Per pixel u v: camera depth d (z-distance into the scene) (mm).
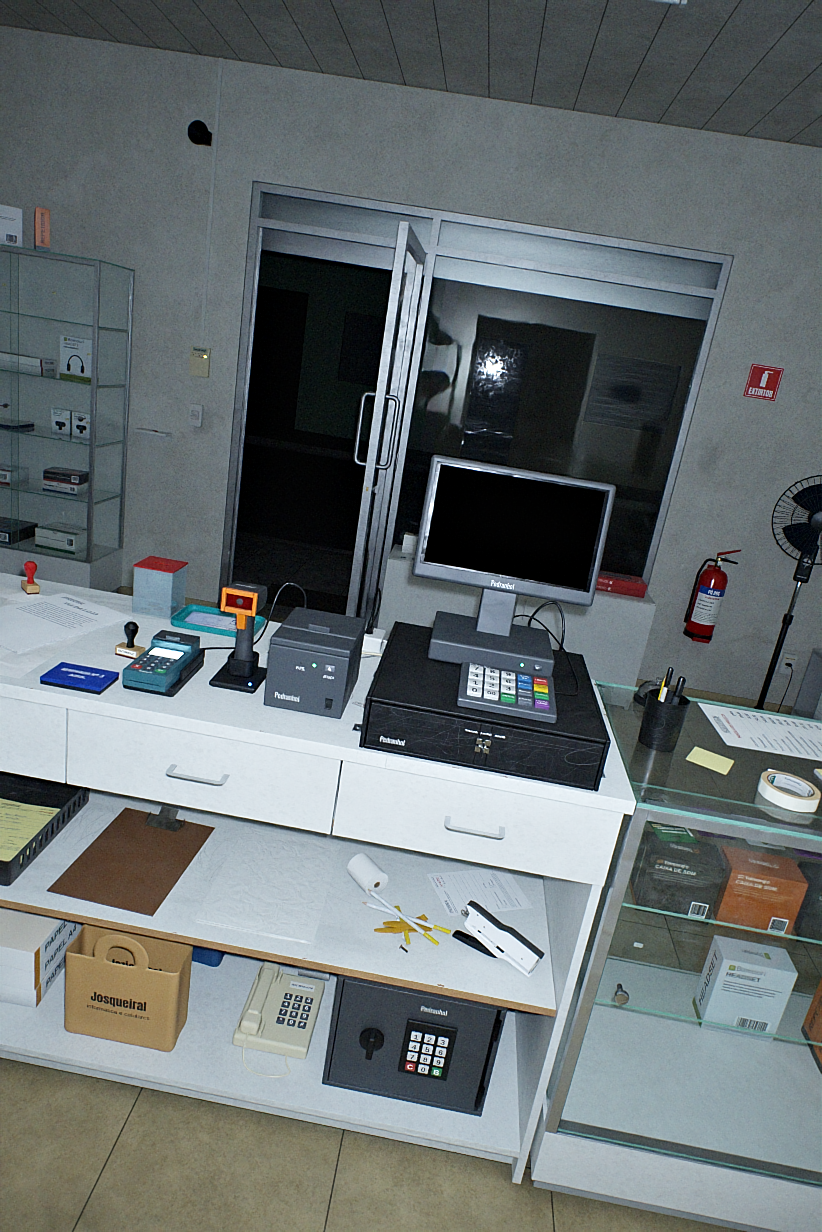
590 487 1502
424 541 1536
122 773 1417
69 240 4084
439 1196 1596
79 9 3444
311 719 1417
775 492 4123
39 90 3887
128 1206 1487
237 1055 1732
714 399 4015
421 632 1657
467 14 2870
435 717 1302
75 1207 1471
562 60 3140
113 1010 1684
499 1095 1739
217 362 4197
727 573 4272
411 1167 1644
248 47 3567
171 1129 1641
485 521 1523
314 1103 1651
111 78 3841
